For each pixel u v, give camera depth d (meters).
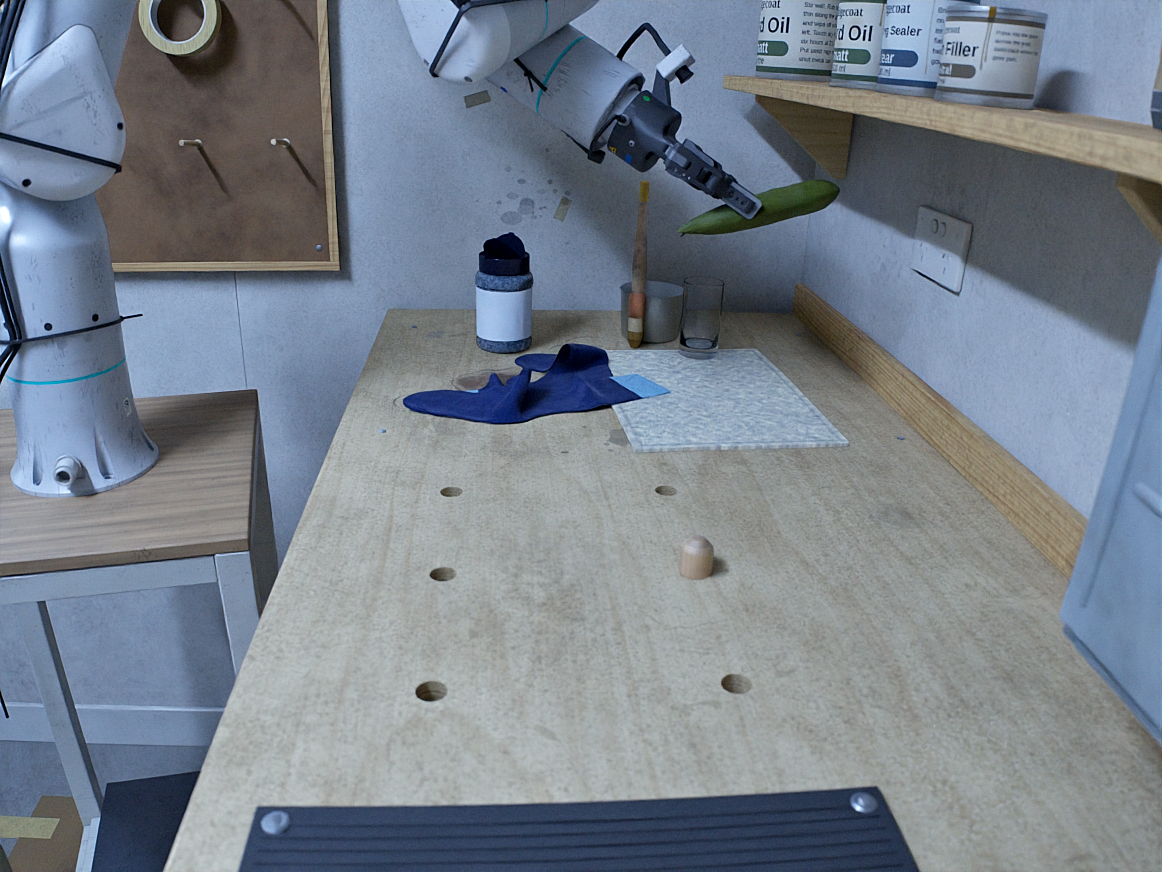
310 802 0.475
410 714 0.546
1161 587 0.341
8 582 0.777
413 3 0.776
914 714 0.558
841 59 0.907
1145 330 0.352
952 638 0.634
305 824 0.454
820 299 1.318
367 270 1.370
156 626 1.601
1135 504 0.358
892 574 0.713
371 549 0.724
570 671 0.591
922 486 0.864
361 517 0.771
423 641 0.614
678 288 1.283
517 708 0.555
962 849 0.456
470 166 1.319
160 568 0.818
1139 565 0.355
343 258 1.359
